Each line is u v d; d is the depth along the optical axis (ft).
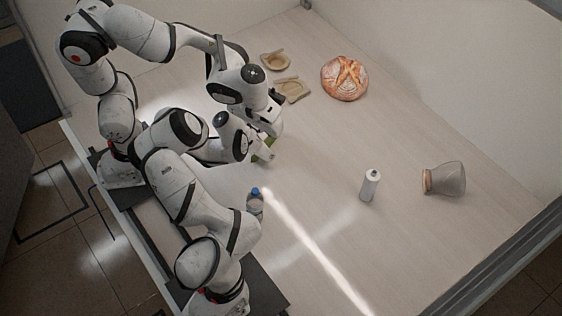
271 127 4.942
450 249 5.562
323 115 6.704
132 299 7.906
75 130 6.411
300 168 6.165
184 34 4.351
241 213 4.230
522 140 5.772
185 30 4.378
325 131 6.536
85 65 4.138
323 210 5.814
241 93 4.529
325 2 7.688
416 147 6.425
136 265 8.254
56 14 5.625
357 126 6.606
